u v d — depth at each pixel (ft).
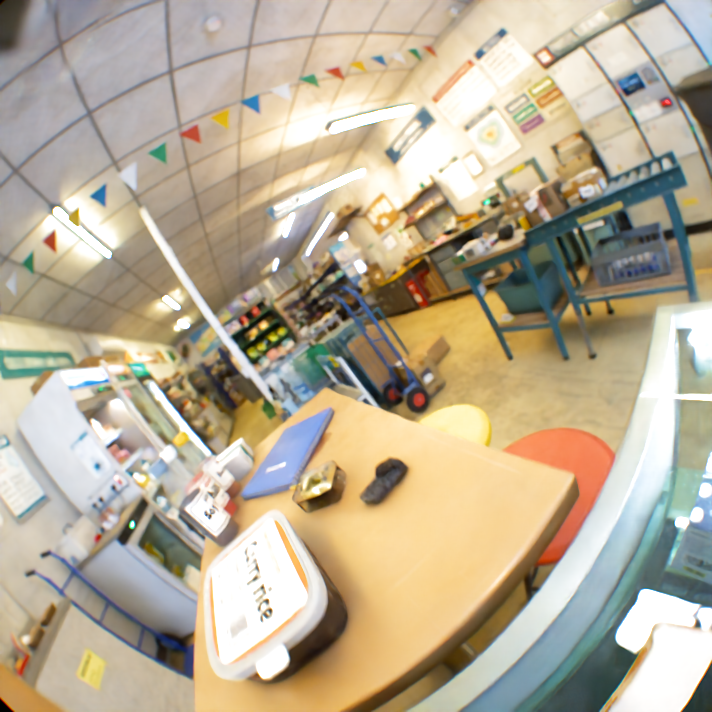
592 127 4.792
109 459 4.608
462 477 0.773
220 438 15.811
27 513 2.518
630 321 4.312
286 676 0.400
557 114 6.172
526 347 6.329
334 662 0.419
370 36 5.521
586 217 3.174
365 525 0.827
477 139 9.179
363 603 0.558
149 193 6.756
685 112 2.331
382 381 8.427
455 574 0.512
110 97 2.829
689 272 2.167
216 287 21.838
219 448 15.125
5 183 2.015
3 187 2.025
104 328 11.629
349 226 20.615
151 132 4.669
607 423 3.200
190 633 3.595
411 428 1.177
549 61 4.199
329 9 3.843
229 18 2.882
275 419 15.148
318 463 1.395
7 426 3.152
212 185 9.076
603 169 6.078
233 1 2.471
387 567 0.633
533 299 5.294
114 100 2.979
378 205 16.590
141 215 7.364
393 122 11.370
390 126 11.674
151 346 19.847
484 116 8.202
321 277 24.455
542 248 8.128
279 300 33.183
